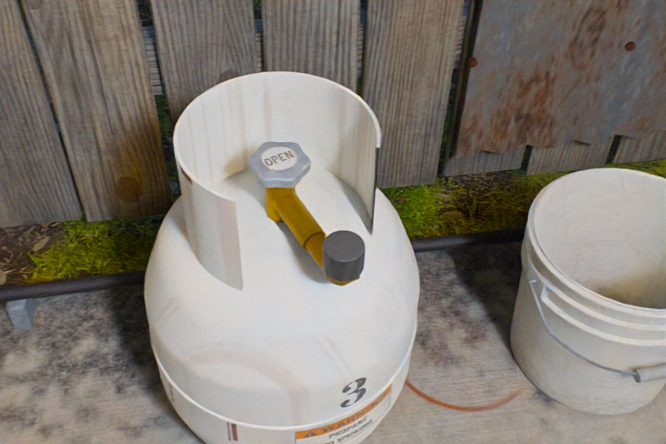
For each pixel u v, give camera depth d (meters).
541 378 1.102
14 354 1.156
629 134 1.303
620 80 1.212
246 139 0.905
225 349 0.814
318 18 1.084
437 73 1.181
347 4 1.076
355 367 0.839
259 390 0.827
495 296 1.233
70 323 1.192
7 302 1.156
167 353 0.871
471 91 1.181
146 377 1.130
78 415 1.091
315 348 0.809
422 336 1.180
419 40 1.135
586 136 1.288
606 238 1.157
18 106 1.106
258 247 0.834
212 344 0.819
